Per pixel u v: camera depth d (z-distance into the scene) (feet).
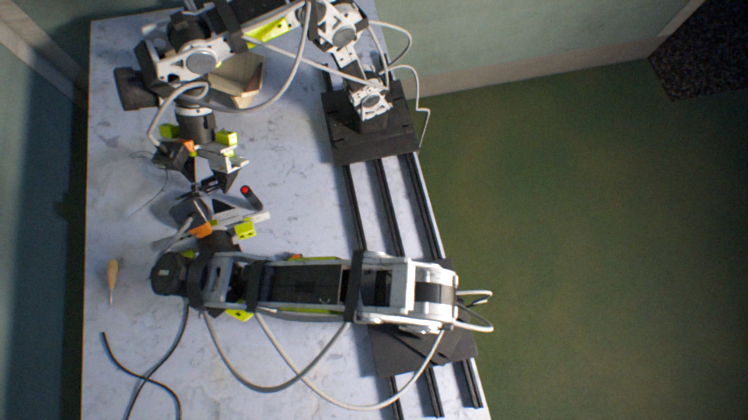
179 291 1.715
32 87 4.030
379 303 1.665
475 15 5.055
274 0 1.836
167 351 2.798
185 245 2.090
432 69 5.929
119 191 3.196
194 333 2.839
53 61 4.344
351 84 2.547
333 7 1.919
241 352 2.798
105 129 3.382
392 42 5.196
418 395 2.714
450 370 2.767
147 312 2.885
